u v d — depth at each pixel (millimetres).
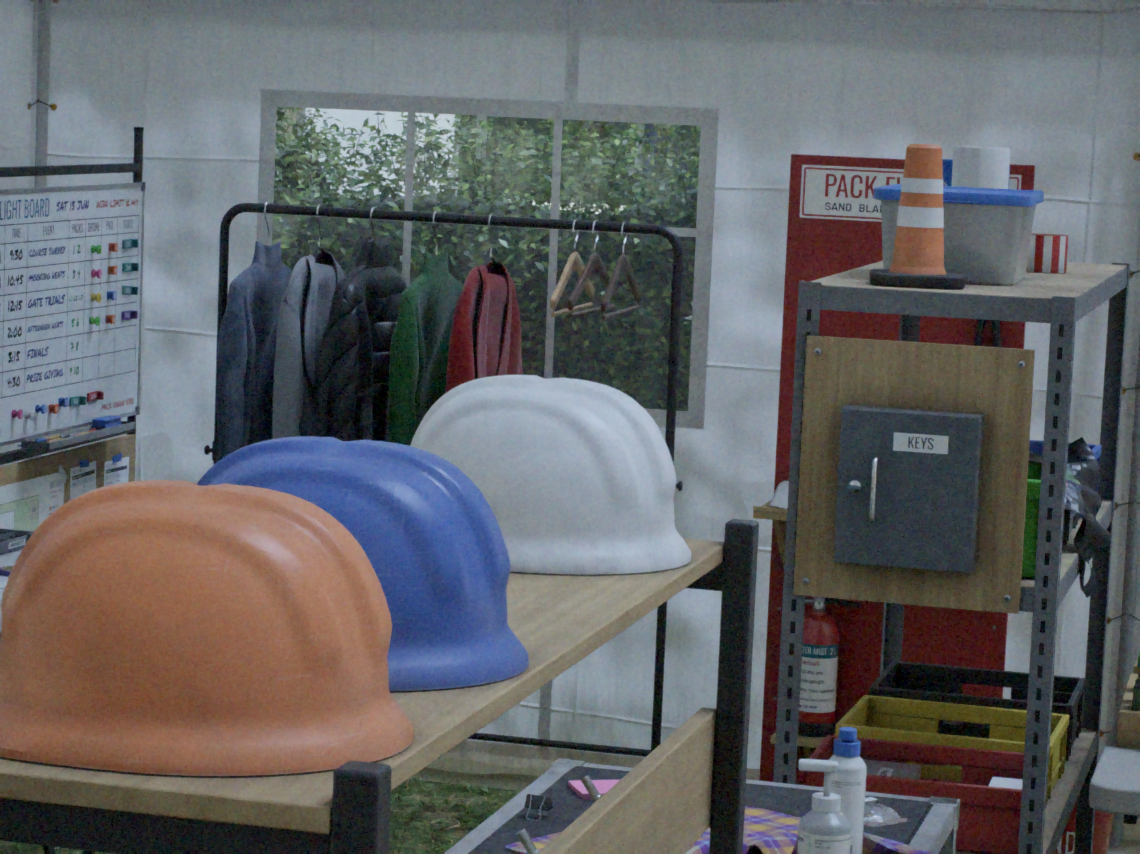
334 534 1618
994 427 4838
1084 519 5259
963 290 4910
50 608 1587
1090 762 5911
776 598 7370
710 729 2431
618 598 2152
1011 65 7272
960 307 4848
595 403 2298
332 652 1585
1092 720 6080
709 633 7622
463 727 1721
